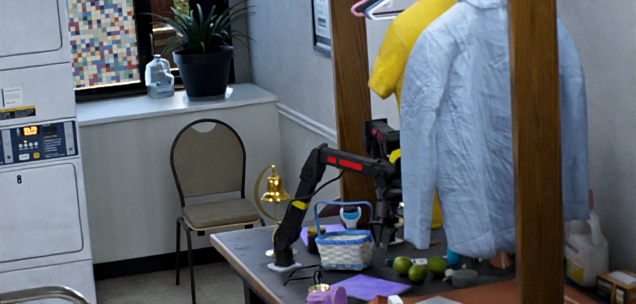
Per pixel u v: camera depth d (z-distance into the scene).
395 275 4.496
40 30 6.911
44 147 7.046
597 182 4.325
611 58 4.131
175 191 7.864
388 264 4.604
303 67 7.317
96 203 7.769
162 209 7.867
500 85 3.794
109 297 7.523
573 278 4.232
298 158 7.640
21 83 6.947
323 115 7.088
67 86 7.005
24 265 7.139
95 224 7.792
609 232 4.287
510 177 3.837
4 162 7.012
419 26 3.941
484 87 3.795
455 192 3.801
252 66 8.341
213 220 7.082
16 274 7.139
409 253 4.726
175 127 7.788
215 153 7.439
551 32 3.526
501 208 3.868
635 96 4.019
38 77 6.961
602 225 4.328
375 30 6.161
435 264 4.425
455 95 3.760
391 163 4.441
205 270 7.868
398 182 4.406
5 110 6.954
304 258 4.782
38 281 7.174
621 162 4.156
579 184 3.900
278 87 7.843
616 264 4.267
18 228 7.088
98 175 7.739
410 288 4.336
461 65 3.744
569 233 4.235
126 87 8.424
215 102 7.838
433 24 3.719
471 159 3.766
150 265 7.913
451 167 3.790
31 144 7.023
